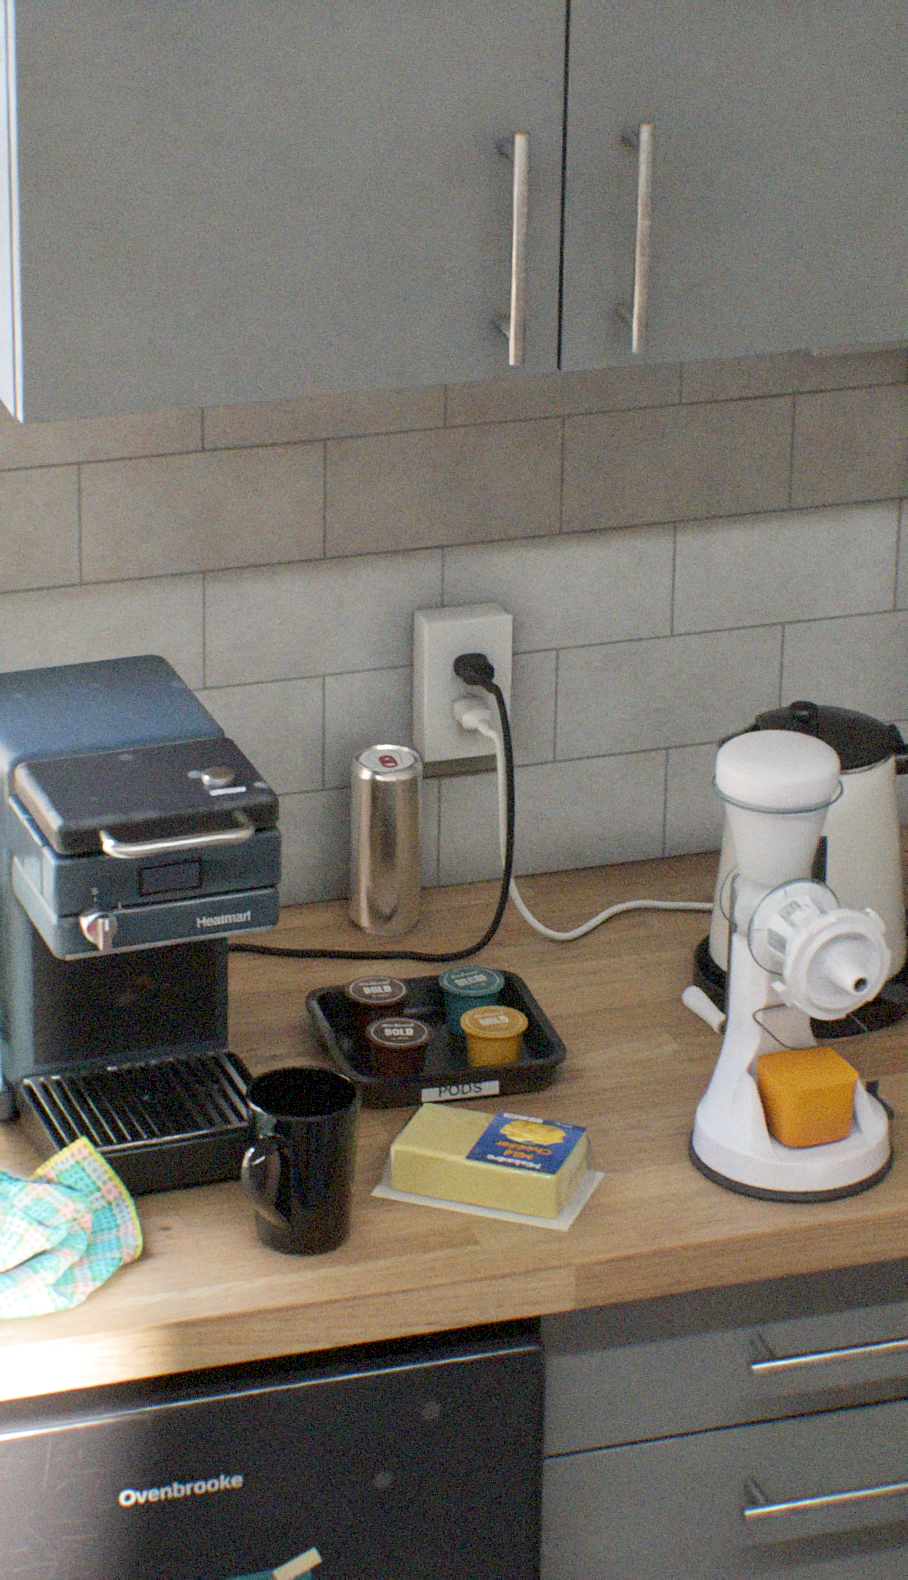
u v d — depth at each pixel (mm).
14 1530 3276
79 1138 3467
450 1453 3369
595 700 3879
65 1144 3458
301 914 3849
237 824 3311
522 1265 3331
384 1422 3340
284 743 3803
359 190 3296
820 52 3369
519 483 3780
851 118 3397
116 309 3273
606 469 3800
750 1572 3548
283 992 3719
